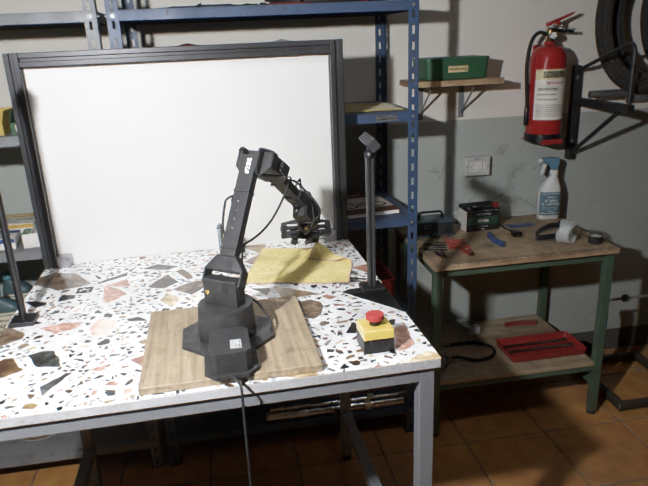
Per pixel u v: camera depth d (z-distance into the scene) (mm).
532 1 2500
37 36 2238
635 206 2878
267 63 1898
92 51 1758
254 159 1389
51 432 1187
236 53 1834
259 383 1230
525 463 2304
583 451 2355
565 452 2354
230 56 1833
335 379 1260
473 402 2699
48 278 1849
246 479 2284
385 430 2533
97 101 1839
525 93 2503
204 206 1998
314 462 2360
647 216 2906
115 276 1842
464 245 2424
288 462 2366
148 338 1401
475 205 2589
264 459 2389
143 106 1868
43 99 1809
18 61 1731
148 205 1963
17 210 2417
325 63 1931
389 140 2581
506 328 2817
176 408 1223
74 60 1756
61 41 2257
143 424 2440
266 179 1499
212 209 2006
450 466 2305
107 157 1894
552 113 2484
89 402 1188
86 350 1394
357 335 1369
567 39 2574
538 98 2482
